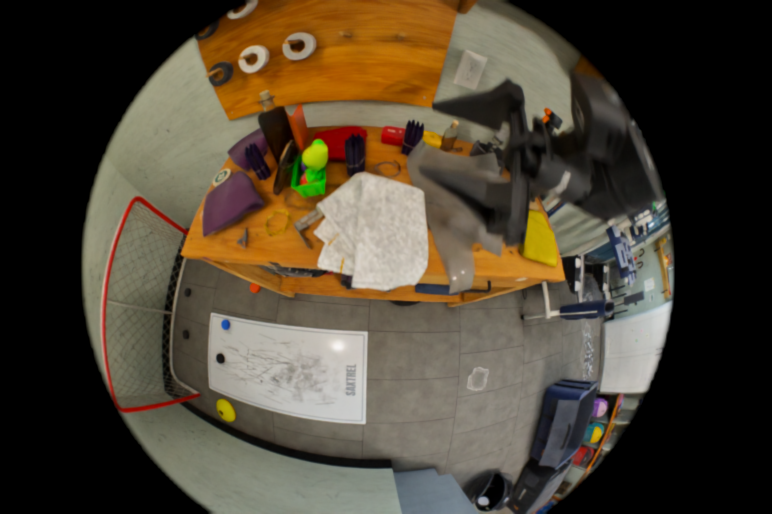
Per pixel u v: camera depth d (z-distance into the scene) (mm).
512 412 875
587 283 1253
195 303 997
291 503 287
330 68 280
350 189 361
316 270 791
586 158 65
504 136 341
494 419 866
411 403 917
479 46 177
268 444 714
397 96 367
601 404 571
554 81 161
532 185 108
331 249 334
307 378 928
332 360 976
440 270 340
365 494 448
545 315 873
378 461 748
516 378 965
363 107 422
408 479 650
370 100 398
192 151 437
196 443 371
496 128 133
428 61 252
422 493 502
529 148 97
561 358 1001
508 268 352
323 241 346
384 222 331
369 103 408
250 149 305
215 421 694
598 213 80
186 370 810
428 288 872
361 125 486
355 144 311
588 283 1254
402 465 756
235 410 789
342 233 317
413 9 108
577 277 656
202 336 928
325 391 911
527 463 651
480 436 823
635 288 696
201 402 747
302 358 965
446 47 202
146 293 659
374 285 328
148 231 657
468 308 1121
